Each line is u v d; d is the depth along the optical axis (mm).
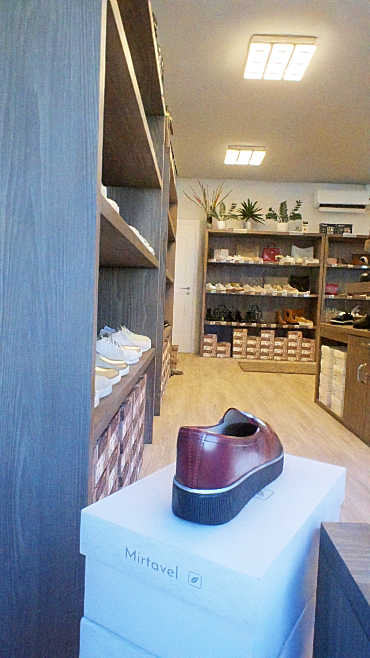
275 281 6902
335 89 3938
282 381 4879
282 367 5794
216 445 425
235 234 6733
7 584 920
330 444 2725
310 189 6949
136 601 424
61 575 917
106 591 444
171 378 4766
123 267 2523
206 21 3060
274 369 5599
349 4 2829
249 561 376
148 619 417
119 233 1211
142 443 2233
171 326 4672
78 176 865
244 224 6660
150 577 409
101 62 859
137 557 416
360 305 6740
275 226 6993
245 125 4818
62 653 927
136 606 424
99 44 849
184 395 3944
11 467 904
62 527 910
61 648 927
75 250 875
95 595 452
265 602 368
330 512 544
